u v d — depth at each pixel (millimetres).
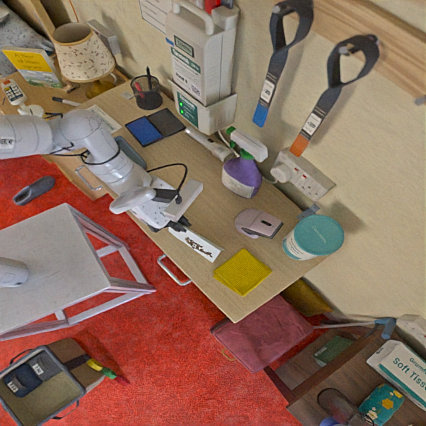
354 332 1149
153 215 630
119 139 902
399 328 951
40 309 803
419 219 532
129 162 560
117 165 539
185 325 1522
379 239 686
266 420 1364
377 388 851
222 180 849
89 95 1110
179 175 877
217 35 496
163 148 907
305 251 660
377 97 417
